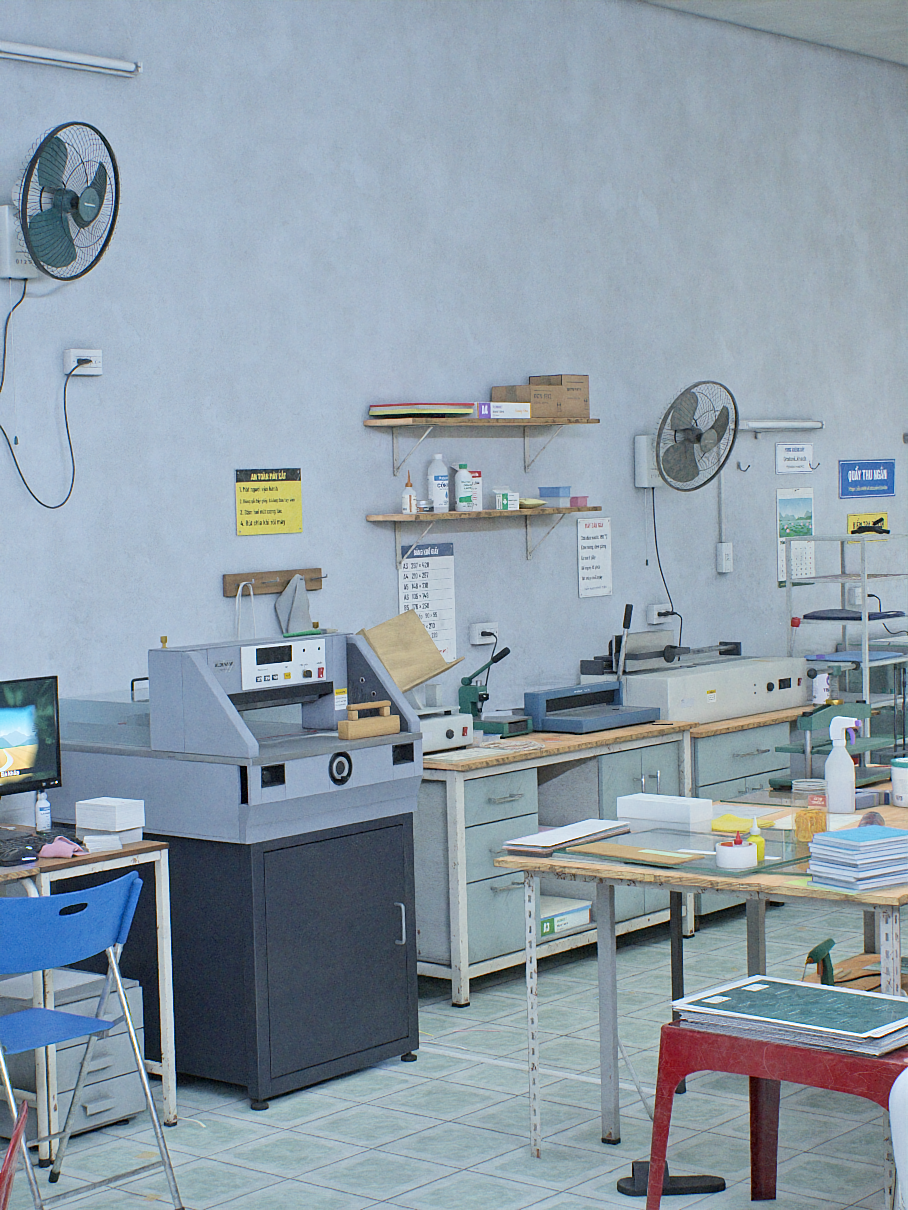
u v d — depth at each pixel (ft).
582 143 28.455
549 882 26.483
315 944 20.759
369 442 25.537
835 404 33.232
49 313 21.999
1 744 20.071
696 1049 16.001
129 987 19.953
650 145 29.572
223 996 20.475
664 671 28.359
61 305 22.111
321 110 24.847
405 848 21.687
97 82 22.408
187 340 23.390
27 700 20.284
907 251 34.774
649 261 29.601
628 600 29.379
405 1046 21.738
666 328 29.921
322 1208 17.529
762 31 31.561
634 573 29.470
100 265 22.480
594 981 25.049
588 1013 23.583
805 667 29.803
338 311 25.111
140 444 22.924
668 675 27.800
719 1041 15.880
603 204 28.814
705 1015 15.982
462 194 26.696
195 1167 18.661
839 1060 15.273
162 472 23.158
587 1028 22.952
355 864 21.152
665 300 29.893
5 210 21.343
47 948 16.913
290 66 24.467
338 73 25.043
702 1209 17.267
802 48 32.366
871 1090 15.117
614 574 29.135
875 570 34.205
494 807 24.423
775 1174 17.411
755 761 28.189
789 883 17.041
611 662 28.299
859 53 33.486
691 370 30.382
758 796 21.564
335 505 25.130
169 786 20.639
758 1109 17.367
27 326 21.796
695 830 19.379
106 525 22.599
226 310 23.805
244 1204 17.676
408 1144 19.143
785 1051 15.540
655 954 26.354
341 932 21.023
